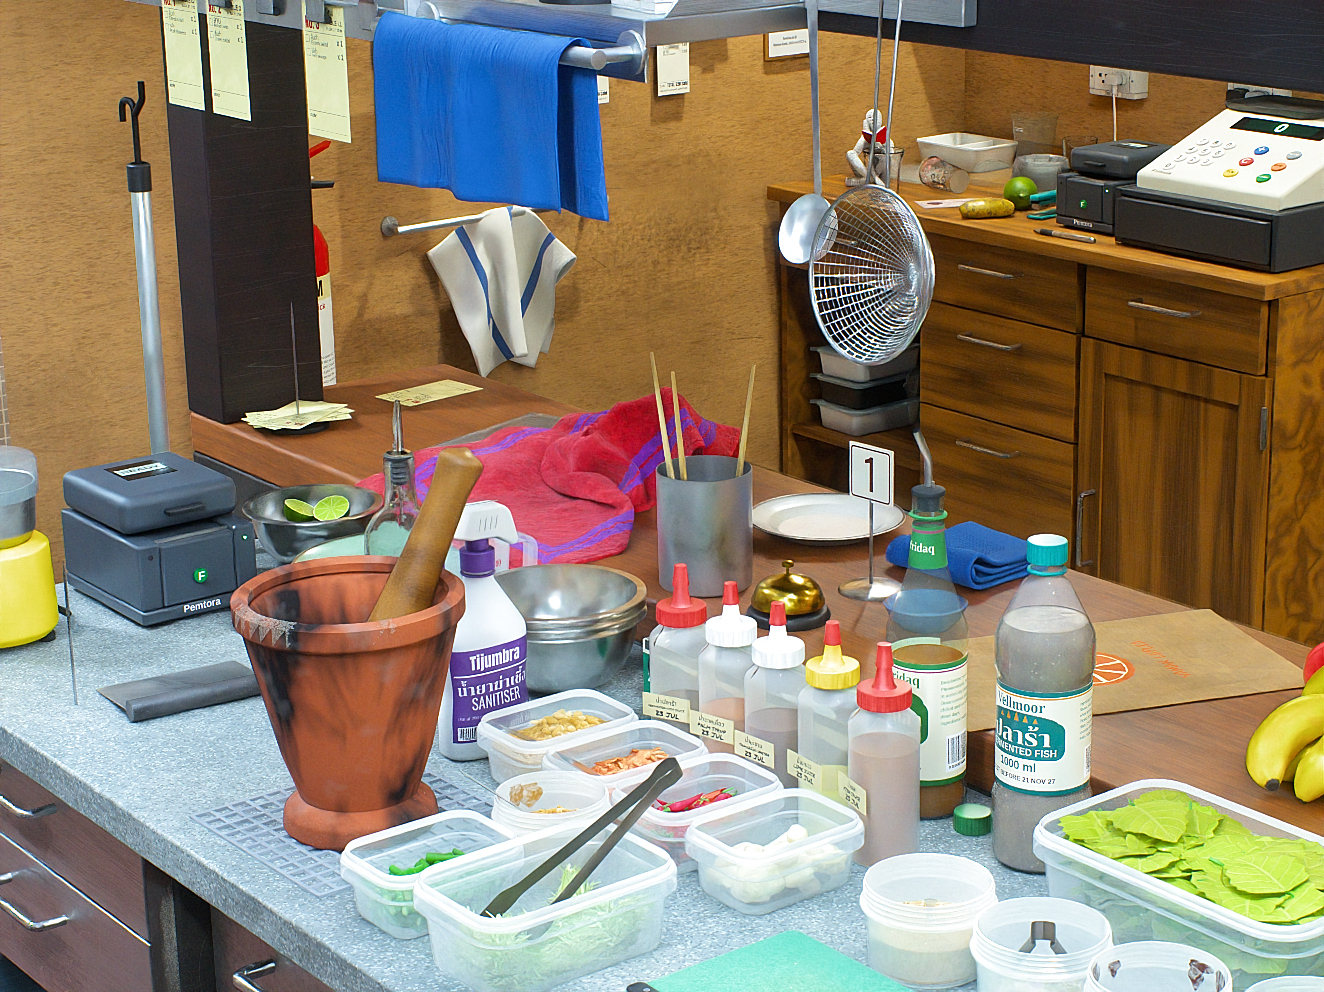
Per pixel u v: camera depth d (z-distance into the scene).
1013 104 5.447
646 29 2.113
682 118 5.121
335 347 4.759
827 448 5.484
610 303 5.112
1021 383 4.808
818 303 5.383
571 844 2.138
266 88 3.383
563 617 2.744
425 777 2.450
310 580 2.368
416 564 2.300
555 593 2.747
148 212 3.007
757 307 5.338
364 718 2.243
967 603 2.643
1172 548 4.594
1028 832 2.209
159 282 4.521
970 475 4.964
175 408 4.591
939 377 4.981
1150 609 2.688
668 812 2.269
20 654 2.792
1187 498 4.544
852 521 2.978
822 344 5.414
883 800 2.217
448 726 2.475
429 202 4.814
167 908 2.426
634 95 5.040
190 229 3.422
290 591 2.352
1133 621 2.649
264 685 2.265
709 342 5.282
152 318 3.038
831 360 5.306
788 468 5.431
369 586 2.375
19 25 4.272
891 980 2.019
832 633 2.260
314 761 2.269
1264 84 1.856
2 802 2.633
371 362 4.812
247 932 2.364
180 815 2.378
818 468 5.481
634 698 2.632
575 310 5.065
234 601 2.273
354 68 4.661
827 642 2.263
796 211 2.216
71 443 4.486
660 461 3.078
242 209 3.399
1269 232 4.349
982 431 4.915
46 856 2.666
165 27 2.725
